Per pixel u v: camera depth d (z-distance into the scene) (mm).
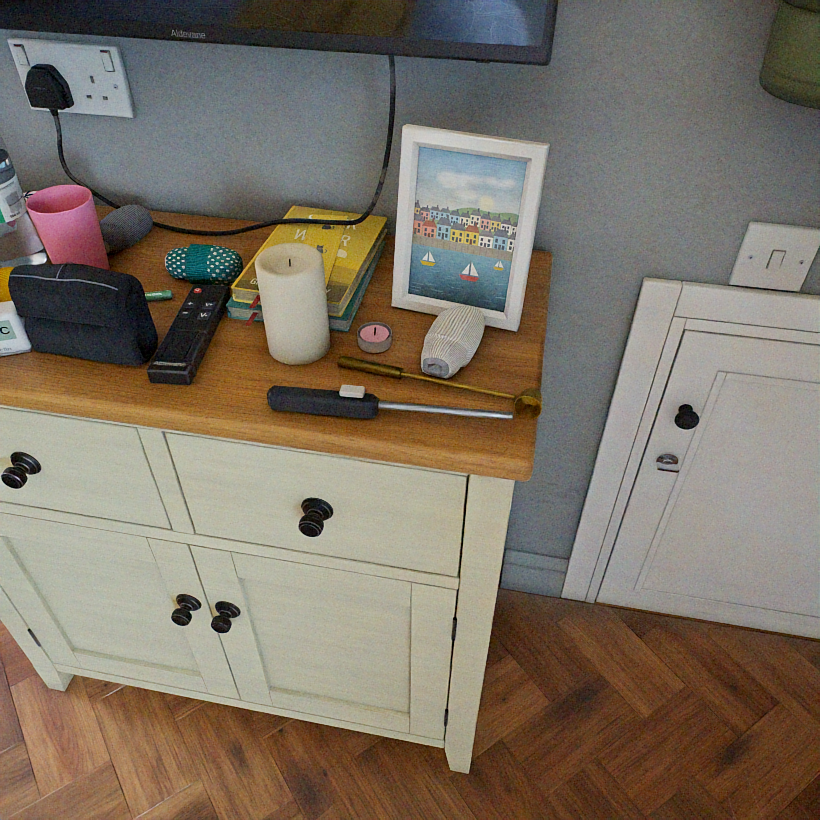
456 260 800
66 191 863
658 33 766
